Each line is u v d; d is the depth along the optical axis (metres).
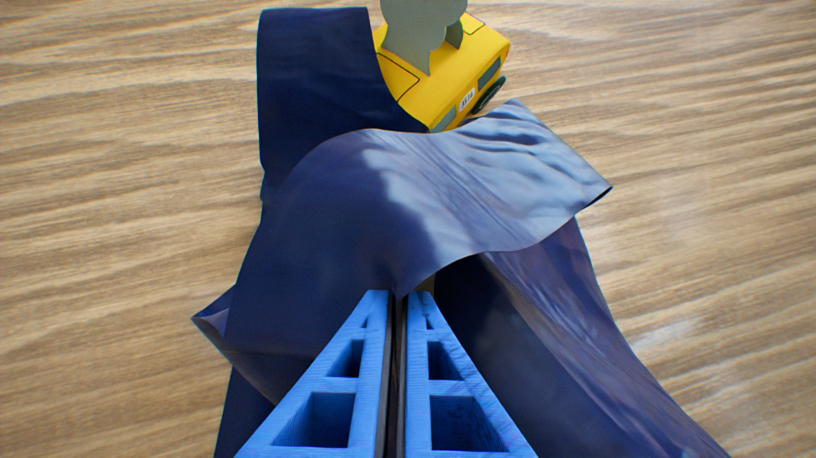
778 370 0.327
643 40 0.439
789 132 0.412
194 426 0.279
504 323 0.183
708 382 0.319
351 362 0.097
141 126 0.354
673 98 0.415
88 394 0.280
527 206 0.185
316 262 0.124
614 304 0.334
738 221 0.371
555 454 0.164
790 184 0.390
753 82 0.432
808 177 0.395
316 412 0.083
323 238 0.124
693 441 0.186
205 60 0.383
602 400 0.177
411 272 0.106
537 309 0.206
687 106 0.413
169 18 0.396
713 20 0.459
